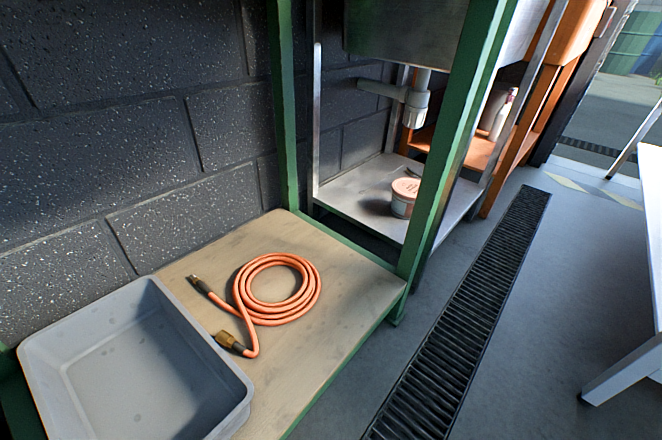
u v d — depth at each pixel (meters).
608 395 0.653
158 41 0.529
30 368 0.434
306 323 0.623
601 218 1.374
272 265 0.742
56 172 0.498
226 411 0.483
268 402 0.499
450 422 0.666
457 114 0.478
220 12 0.588
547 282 1.026
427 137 1.471
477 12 0.400
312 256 0.784
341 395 0.692
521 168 1.757
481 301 0.943
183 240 0.755
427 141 1.428
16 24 0.397
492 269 1.068
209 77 0.626
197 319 0.614
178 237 0.740
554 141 1.753
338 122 1.045
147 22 0.505
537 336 0.852
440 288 0.974
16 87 0.424
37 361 0.467
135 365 0.531
